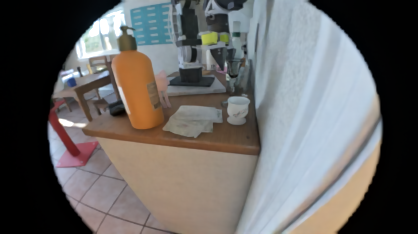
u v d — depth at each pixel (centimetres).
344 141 5.5
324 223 9.2
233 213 50.2
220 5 27.4
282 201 11.7
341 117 5.6
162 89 35.9
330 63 6.2
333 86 6.2
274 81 22.5
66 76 187.8
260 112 33.2
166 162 36.6
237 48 52.4
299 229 10.3
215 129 33.0
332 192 6.9
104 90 200.4
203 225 64.8
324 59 6.3
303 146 8.7
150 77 28.5
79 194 102.1
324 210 7.9
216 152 31.3
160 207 58.6
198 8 160.9
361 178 5.7
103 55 212.5
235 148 28.8
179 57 53.2
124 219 90.2
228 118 36.2
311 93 7.5
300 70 12.6
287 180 10.8
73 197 98.3
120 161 40.6
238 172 34.4
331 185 7.0
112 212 93.4
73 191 103.4
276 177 12.2
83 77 158.2
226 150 29.5
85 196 101.6
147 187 48.1
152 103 30.9
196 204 49.9
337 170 6.2
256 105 41.1
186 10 42.8
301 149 8.9
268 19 29.6
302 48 12.2
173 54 206.1
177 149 32.7
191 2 41.9
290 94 15.0
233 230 63.4
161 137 30.6
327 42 5.8
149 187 47.8
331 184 6.9
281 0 18.2
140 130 32.8
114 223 86.6
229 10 28.9
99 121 36.5
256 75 47.6
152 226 87.7
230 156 31.3
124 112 40.7
